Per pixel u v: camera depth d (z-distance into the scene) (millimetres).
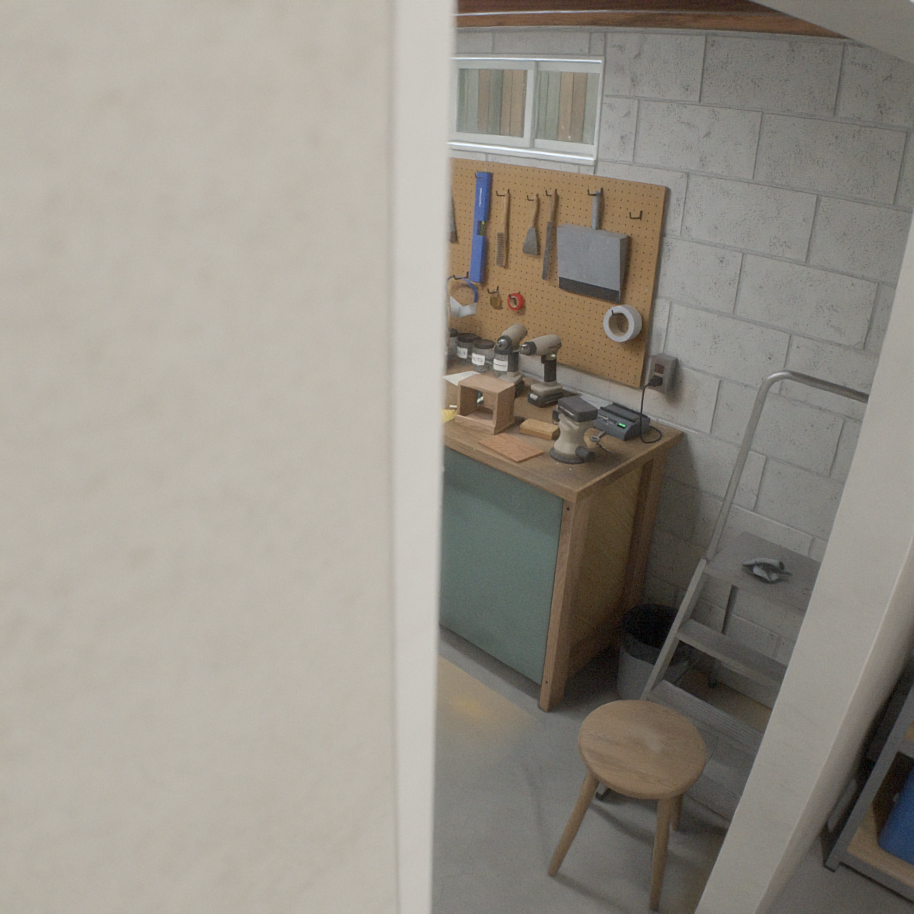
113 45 108
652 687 2151
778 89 1949
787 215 2055
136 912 175
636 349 2523
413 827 260
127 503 139
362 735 219
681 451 2554
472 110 7871
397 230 163
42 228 111
